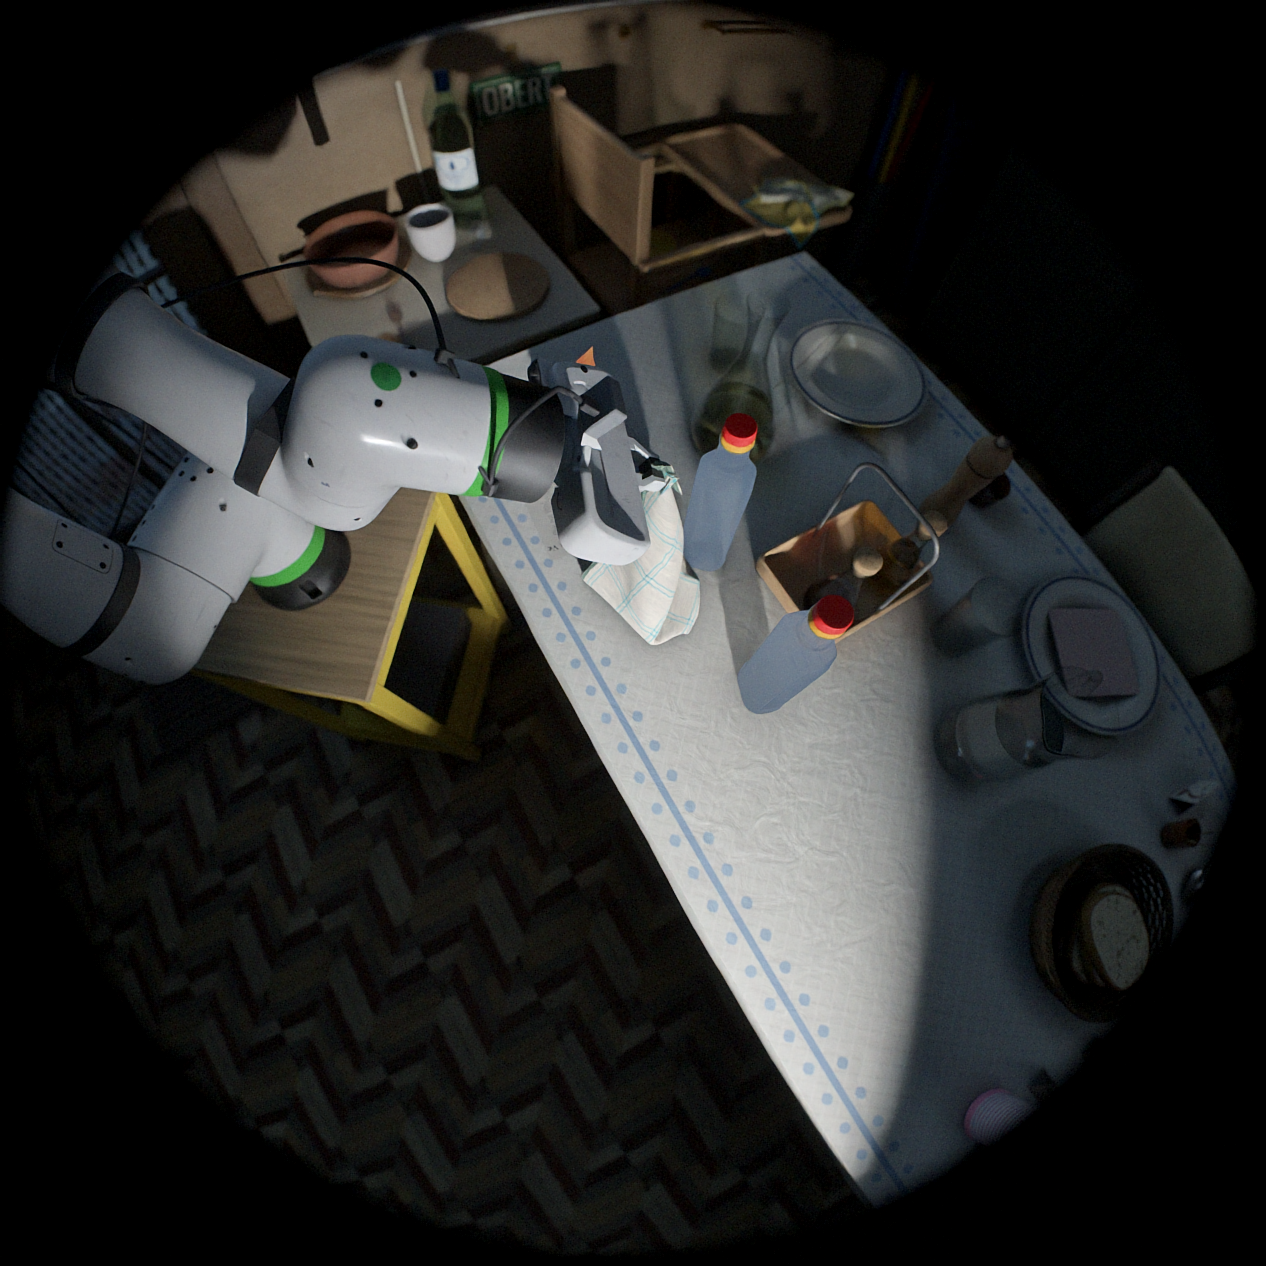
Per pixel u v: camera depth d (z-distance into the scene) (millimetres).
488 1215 1013
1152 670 690
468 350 932
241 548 599
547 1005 1194
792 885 612
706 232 1572
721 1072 1148
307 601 770
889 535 760
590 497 456
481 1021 1177
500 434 402
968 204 1709
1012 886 611
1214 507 1223
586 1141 1089
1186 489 636
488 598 1258
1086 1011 515
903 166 1666
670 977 1221
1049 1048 539
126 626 498
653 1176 1062
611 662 703
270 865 1282
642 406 851
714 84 1162
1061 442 1602
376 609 785
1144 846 624
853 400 860
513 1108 1111
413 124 958
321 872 1282
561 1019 1184
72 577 443
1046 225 1283
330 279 956
